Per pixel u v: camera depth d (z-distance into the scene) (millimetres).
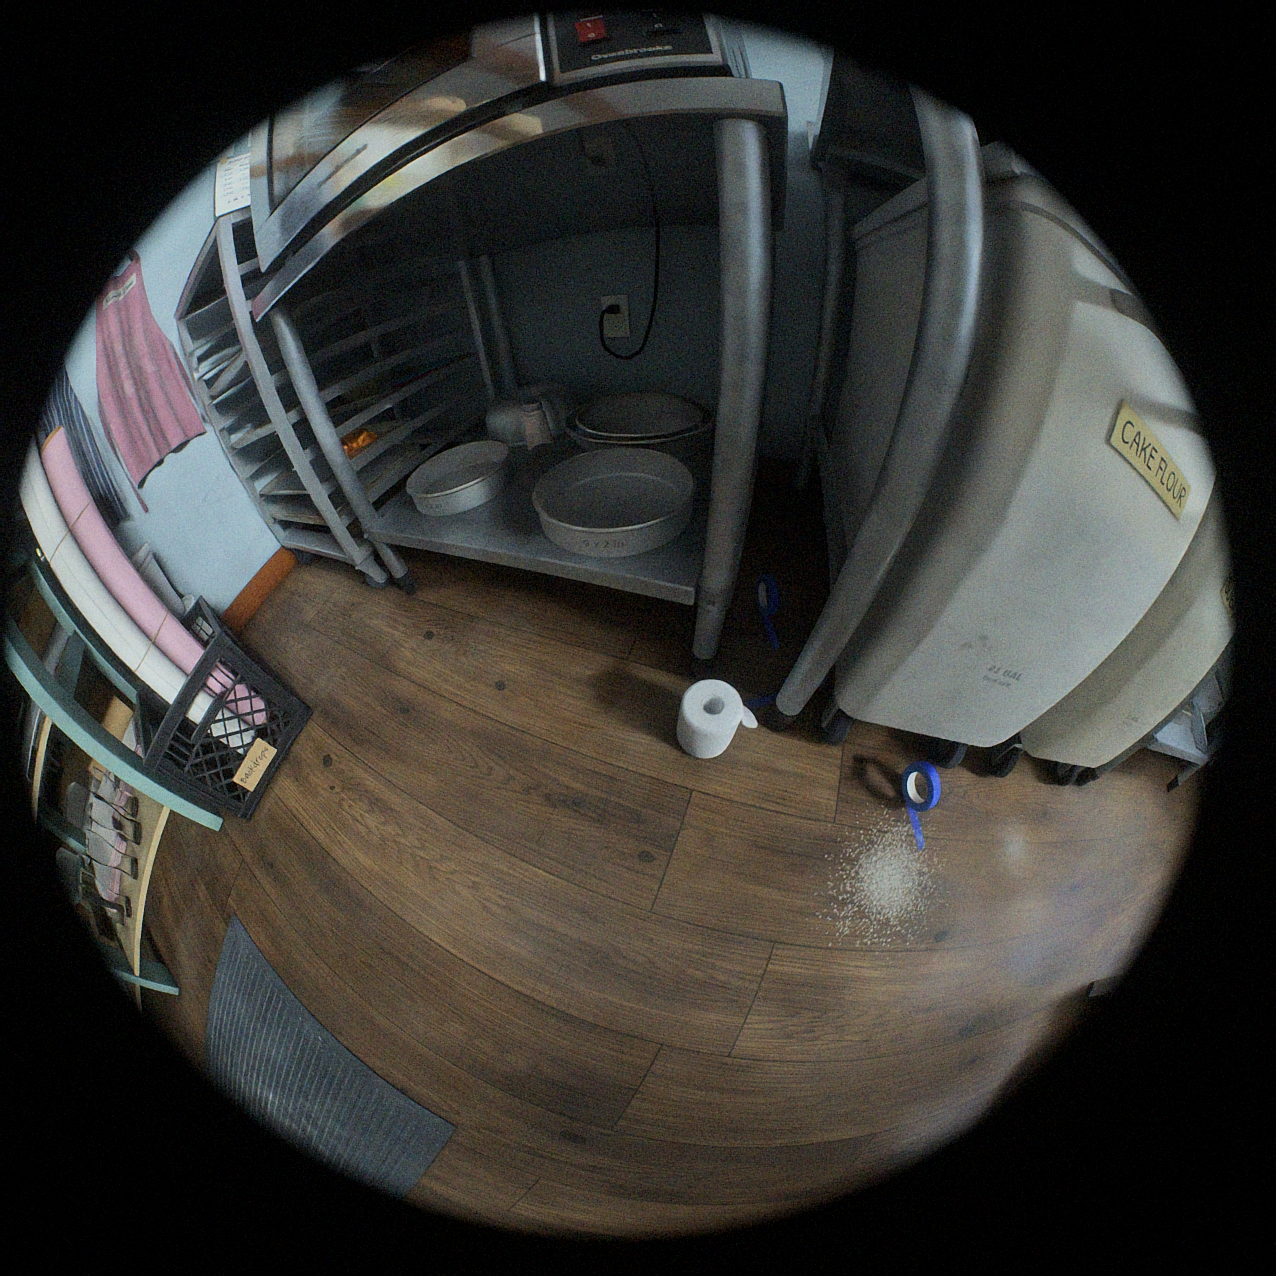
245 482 649
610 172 188
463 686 621
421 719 583
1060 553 141
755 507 892
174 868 297
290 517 692
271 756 492
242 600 777
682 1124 158
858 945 305
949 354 121
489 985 317
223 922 271
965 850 341
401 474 769
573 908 391
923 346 133
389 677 643
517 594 754
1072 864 217
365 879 401
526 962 342
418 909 381
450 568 832
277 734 514
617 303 695
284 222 130
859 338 435
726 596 433
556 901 398
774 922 353
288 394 723
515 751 540
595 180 210
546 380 933
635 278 635
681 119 79
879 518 232
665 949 349
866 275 338
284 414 422
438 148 97
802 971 300
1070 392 70
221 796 375
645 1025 280
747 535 821
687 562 468
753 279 176
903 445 186
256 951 259
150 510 398
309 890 372
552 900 399
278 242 156
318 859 411
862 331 412
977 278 73
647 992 312
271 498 807
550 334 812
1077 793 298
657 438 621
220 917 276
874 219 214
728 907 376
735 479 314
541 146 114
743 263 168
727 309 204
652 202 309
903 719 363
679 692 585
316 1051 160
